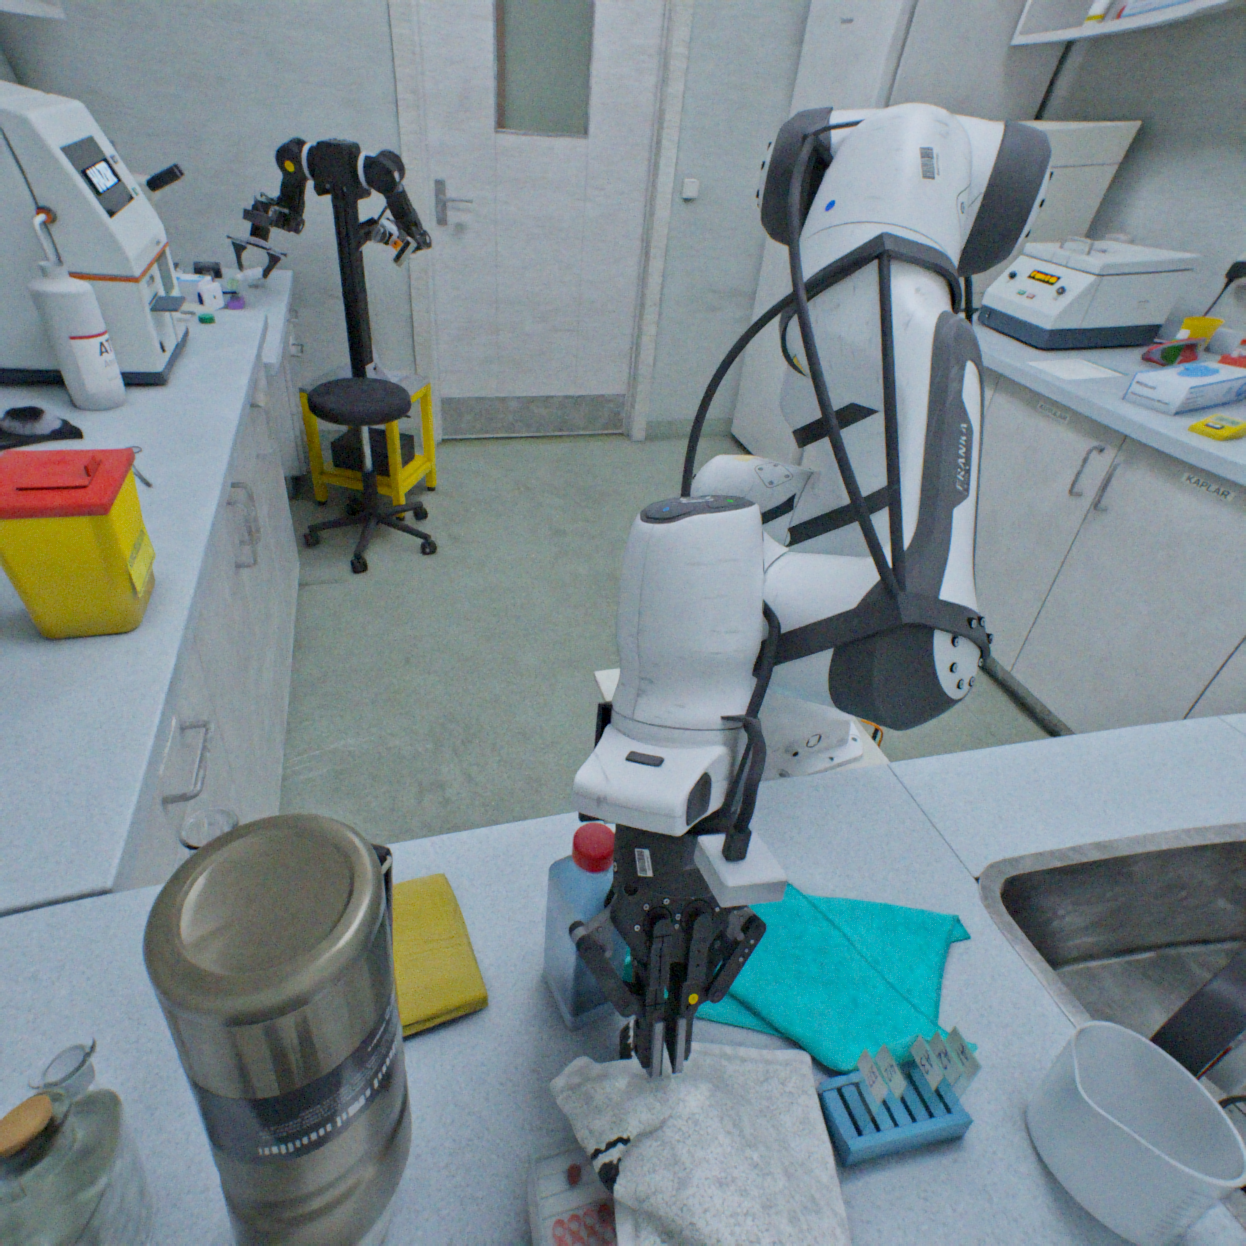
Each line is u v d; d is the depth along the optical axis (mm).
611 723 475
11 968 634
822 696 473
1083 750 919
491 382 3610
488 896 703
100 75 2673
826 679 458
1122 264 2219
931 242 513
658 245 3377
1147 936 920
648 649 440
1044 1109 567
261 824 370
